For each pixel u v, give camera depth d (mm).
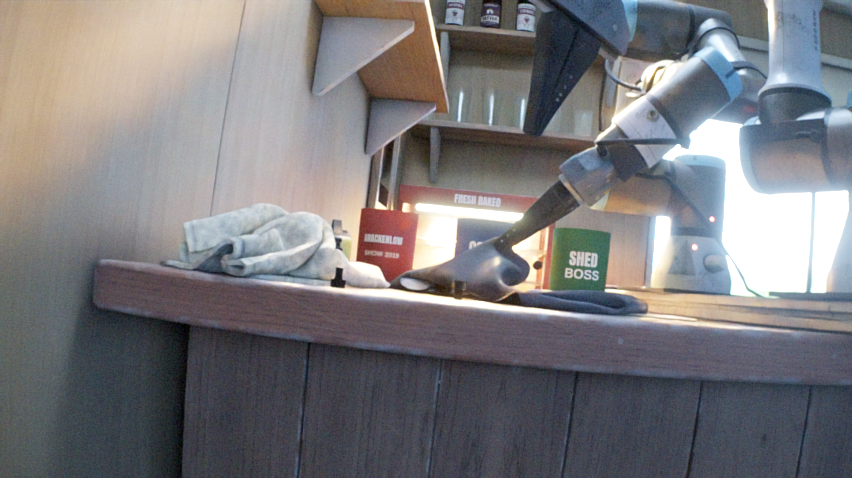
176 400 787
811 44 668
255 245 591
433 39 1356
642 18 906
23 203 464
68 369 544
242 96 921
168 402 764
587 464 692
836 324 548
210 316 561
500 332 542
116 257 624
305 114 1249
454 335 545
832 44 2570
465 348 543
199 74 770
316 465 714
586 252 885
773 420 678
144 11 614
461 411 707
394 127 1856
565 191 703
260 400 723
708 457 681
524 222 727
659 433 688
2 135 427
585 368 536
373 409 714
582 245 887
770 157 670
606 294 628
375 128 1860
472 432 704
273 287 560
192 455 725
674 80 678
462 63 2684
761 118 691
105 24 547
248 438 721
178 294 565
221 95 846
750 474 675
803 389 678
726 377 526
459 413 707
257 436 721
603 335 535
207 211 846
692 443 690
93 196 571
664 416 689
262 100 1006
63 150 513
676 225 1004
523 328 541
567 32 542
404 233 915
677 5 912
